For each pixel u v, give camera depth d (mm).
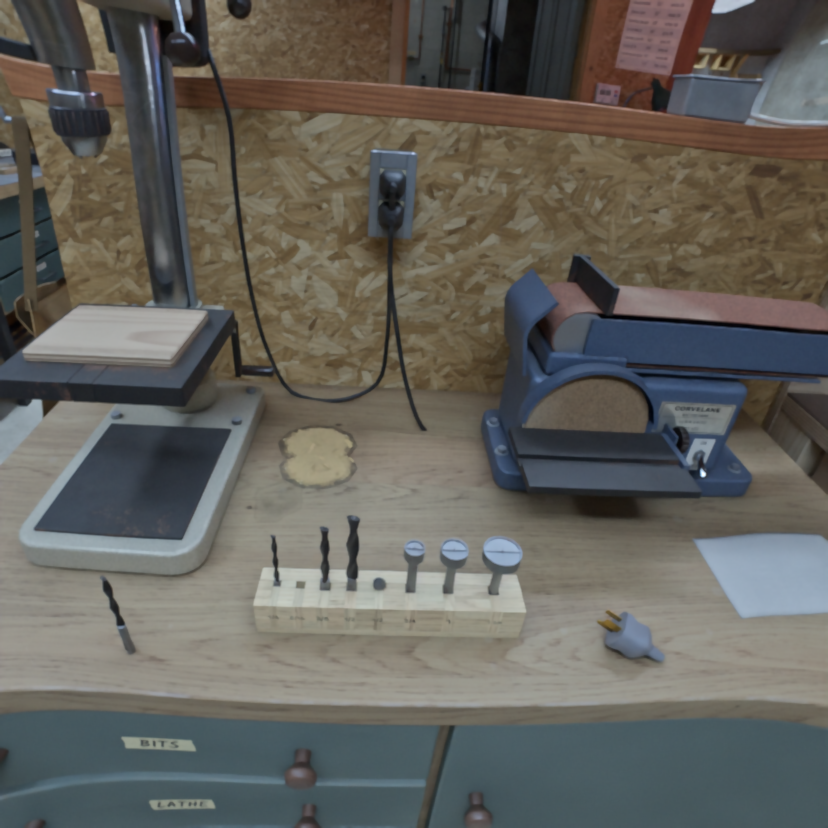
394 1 2439
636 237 789
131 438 676
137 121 559
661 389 637
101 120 441
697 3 2482
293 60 2575
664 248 798
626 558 609
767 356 621
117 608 434
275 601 481
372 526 625
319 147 716
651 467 602
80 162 713
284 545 591
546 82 3105
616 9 2480
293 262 797
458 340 871
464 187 747
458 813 586
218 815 579
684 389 638
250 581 546
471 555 597
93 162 713
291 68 2594
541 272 815
